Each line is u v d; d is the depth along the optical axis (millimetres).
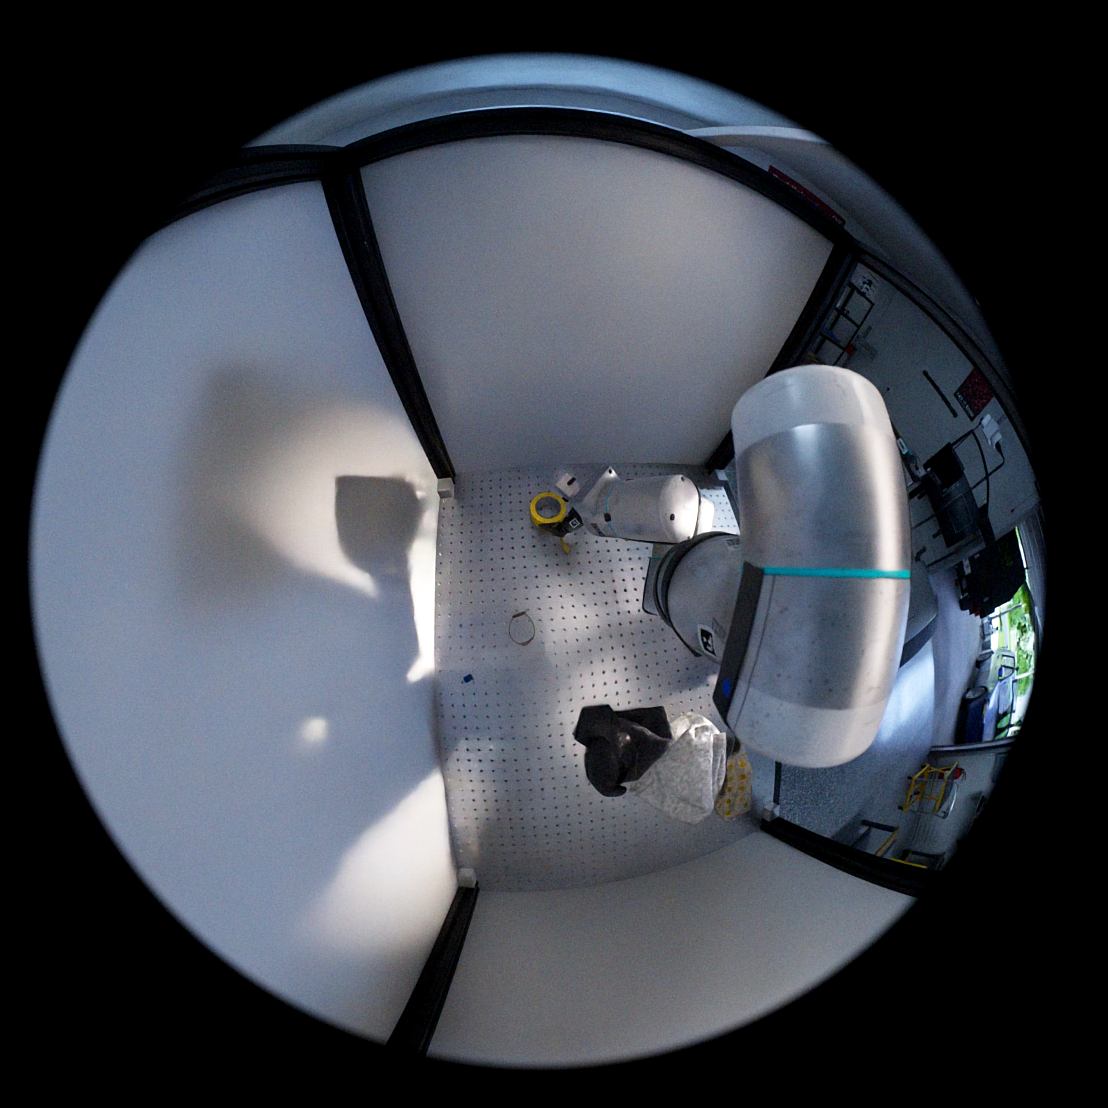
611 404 573
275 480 187
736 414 115
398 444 470
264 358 138
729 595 159
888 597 53
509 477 757
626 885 365
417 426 536
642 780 485
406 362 390
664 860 404
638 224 205
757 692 96
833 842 176
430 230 203
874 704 52
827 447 68
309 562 239
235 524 142
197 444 94
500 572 664
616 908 291
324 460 262
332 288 193
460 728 542
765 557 100
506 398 544
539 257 270
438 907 251
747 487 113
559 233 231
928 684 978
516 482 751
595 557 677
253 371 131
